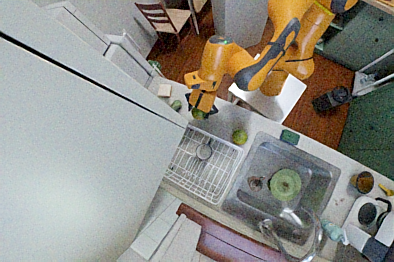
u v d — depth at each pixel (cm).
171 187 75.4
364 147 90.5
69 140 7.9
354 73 132.3
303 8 27.1
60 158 7.6
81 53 6.5
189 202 67.2
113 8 110.1
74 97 7.2
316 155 61.6
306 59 47.9
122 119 11.9
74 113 7.6
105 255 18.8
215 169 73.2
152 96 14.9
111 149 12.1
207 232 50.1
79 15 41.1
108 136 11.1
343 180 55.8
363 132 96.6
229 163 72.0
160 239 36.7
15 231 5.5
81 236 11.8
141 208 26.1
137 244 31.3
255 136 70.8
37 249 7.1
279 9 28.7
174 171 78.1
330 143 132.1
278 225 60.9
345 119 130.3
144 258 28.6
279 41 30.7
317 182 66.7
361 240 38.2
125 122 12.5
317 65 146.4
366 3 66.4
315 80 145.2
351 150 105.4
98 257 16.8
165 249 31.7
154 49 189.6
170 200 63.0
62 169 8.0
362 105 107.0
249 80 37.4
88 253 14.0
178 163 78.2
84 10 89.4
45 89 5.5
